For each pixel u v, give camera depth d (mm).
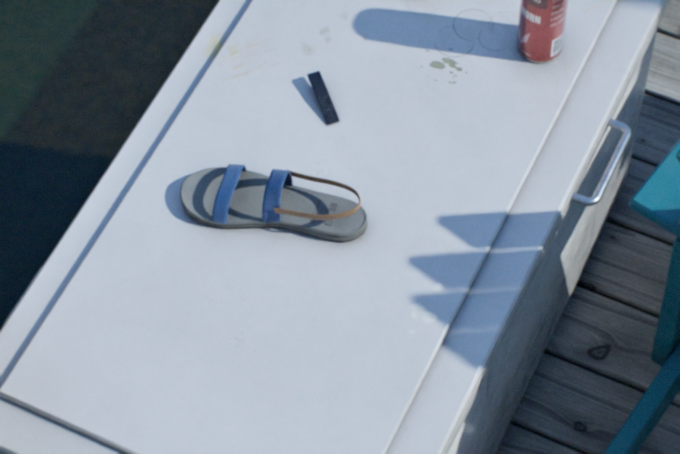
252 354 2222
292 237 2314
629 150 2909
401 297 2261
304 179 2311
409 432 2174
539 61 2449
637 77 2660
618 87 2448
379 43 2482
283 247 2306
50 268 2314
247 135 2403
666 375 2676
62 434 2185
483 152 2378
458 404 2192
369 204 2338
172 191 2358
